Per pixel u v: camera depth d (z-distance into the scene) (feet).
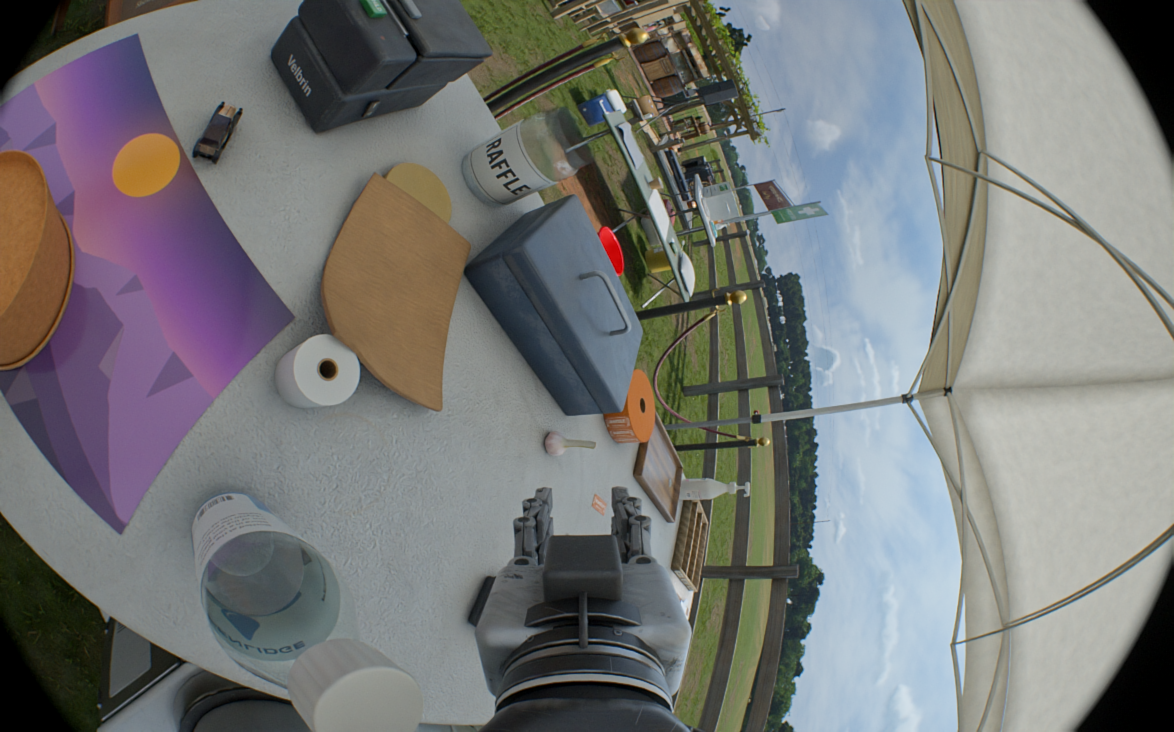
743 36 98.130
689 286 10.261
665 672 0.336
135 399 0.365
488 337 1.397
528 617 0.379
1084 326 1.094
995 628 1.312
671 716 0.218
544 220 1.337
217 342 0.560
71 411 0.212
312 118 0.725
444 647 0.895
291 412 0.712
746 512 9.197
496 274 1.274
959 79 1.408
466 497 1.160
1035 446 1.923
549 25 9.074
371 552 0.809
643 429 2.228
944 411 4.047
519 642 0.343
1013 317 2.330
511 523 1.322
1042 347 1.886
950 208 2.523
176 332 0.468
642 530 0.662
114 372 0.323
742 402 12.381
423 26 0.654
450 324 1.234
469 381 1.275
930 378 4.197
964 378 3.738
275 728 0.355
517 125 1.212
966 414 3.644
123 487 0.298
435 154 1.237
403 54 0.637
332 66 0.597
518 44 6.894
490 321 1.420
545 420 1.638
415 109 1.144
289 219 0.735
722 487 3.085
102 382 0.293
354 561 0.757
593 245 1.661
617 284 1.842
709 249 22.768
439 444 1.109
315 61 0.586
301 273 0.771
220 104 0.454
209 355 0.540
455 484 1.132
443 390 1.164
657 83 28.448
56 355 0.184
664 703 0.267
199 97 0.416
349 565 0.740
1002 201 1.879
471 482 1.194
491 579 1.121
